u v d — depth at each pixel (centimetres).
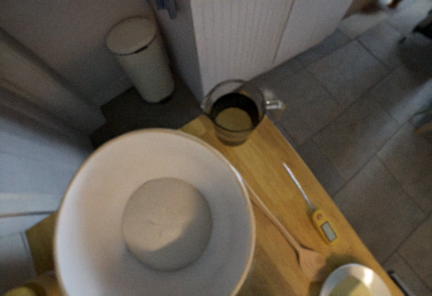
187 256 31.5
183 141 29.6
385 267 110.7
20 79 79.7
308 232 36.7
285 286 33.6
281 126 142.5
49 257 35.0
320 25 128.9
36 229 36.7
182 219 32.2
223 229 32.1
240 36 94.0
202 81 109.1
